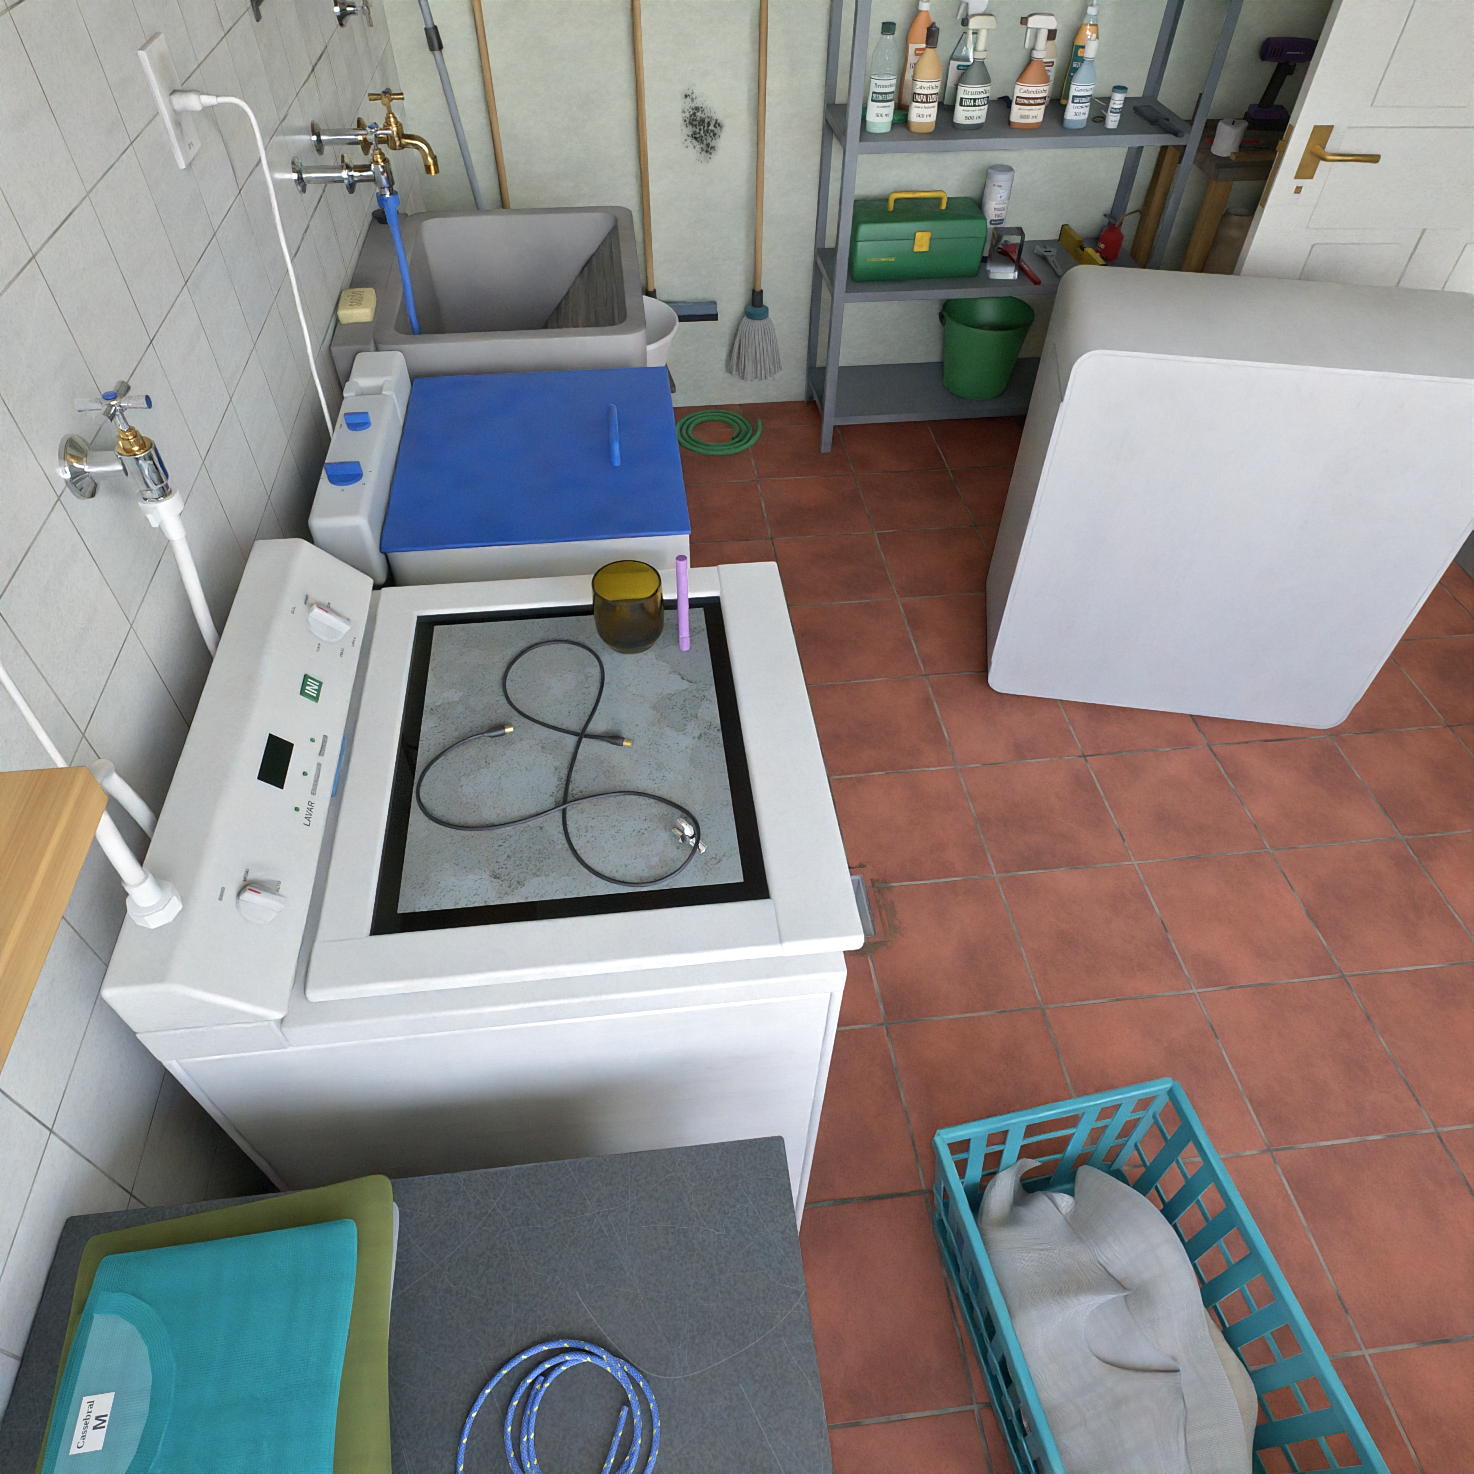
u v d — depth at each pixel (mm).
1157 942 1979
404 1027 868
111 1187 893
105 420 870
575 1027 904
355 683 1132
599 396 1684
